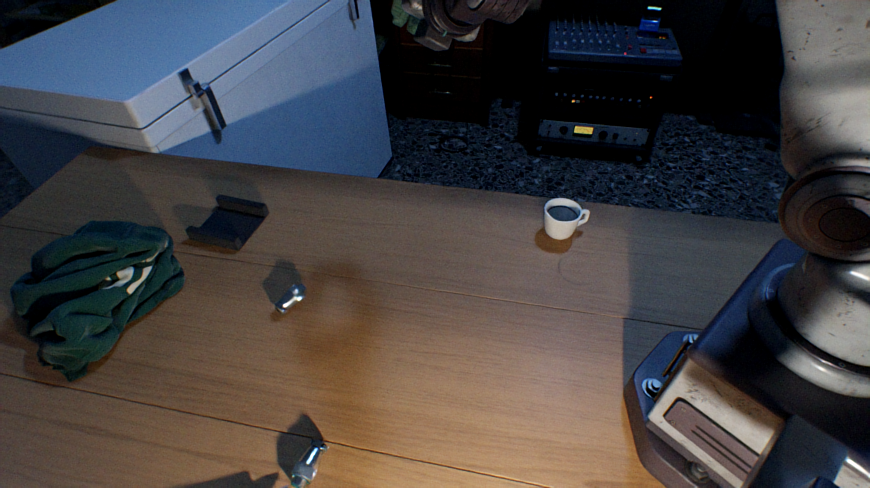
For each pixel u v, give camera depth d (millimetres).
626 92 1977
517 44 2558
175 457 564
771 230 804
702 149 2270
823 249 338
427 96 2403
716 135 2348
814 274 358
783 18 289
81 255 683
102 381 636
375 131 2007
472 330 679
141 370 646
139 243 686
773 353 398
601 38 1960
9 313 718
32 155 1173
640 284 730
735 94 2441
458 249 790
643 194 2052
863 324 340
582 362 639
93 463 562
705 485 487
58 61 1088
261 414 599
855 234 316
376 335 676
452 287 734
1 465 563
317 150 1603
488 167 2210
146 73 1011
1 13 3345
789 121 316
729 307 437
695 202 2009
